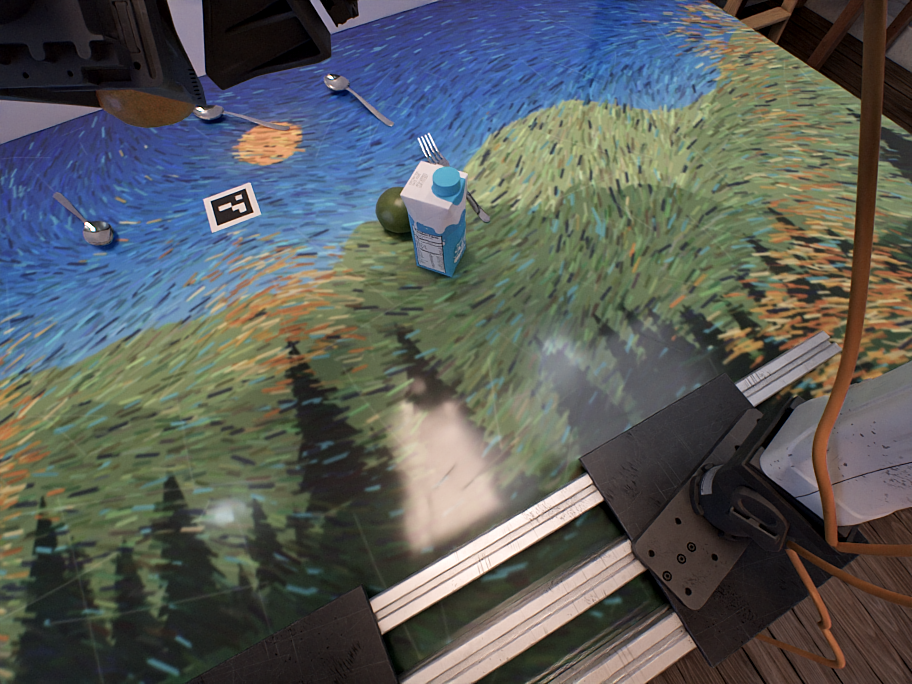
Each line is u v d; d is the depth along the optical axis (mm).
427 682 332
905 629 929
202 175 644
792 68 722
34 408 479
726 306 511
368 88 728
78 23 161
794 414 262
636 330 500
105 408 476
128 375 494
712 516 349
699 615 340
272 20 193
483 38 787
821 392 458
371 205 603
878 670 898
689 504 370
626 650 336
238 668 334
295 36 211
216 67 222
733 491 292
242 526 416
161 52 183
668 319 505
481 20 816
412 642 368
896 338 485
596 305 517
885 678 891
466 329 508
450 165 635
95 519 422
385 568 395
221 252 574
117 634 376
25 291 555
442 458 440
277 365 494
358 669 332
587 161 630
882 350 478
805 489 233
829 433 197
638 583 383
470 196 596
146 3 174
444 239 470
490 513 414
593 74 727
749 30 778
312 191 620
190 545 409
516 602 375
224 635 374
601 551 386
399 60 763
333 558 400
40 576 399
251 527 415
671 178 610
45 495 434
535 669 357
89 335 521
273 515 419
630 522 374
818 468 204
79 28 161
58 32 161
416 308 523
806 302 510
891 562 991
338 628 345
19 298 550
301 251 570
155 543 410
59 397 484
